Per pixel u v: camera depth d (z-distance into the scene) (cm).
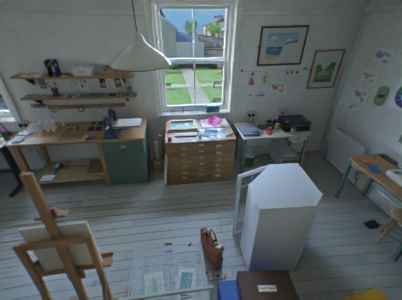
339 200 363.1
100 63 351.7
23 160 345.7
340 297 246.1
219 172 386.5
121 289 250.1
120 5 318.8
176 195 370.4
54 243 159.2
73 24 323.8
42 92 363.5
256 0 335.4
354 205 354.7
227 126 389.3
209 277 260.0
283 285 212.4
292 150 436.0
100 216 334.0
